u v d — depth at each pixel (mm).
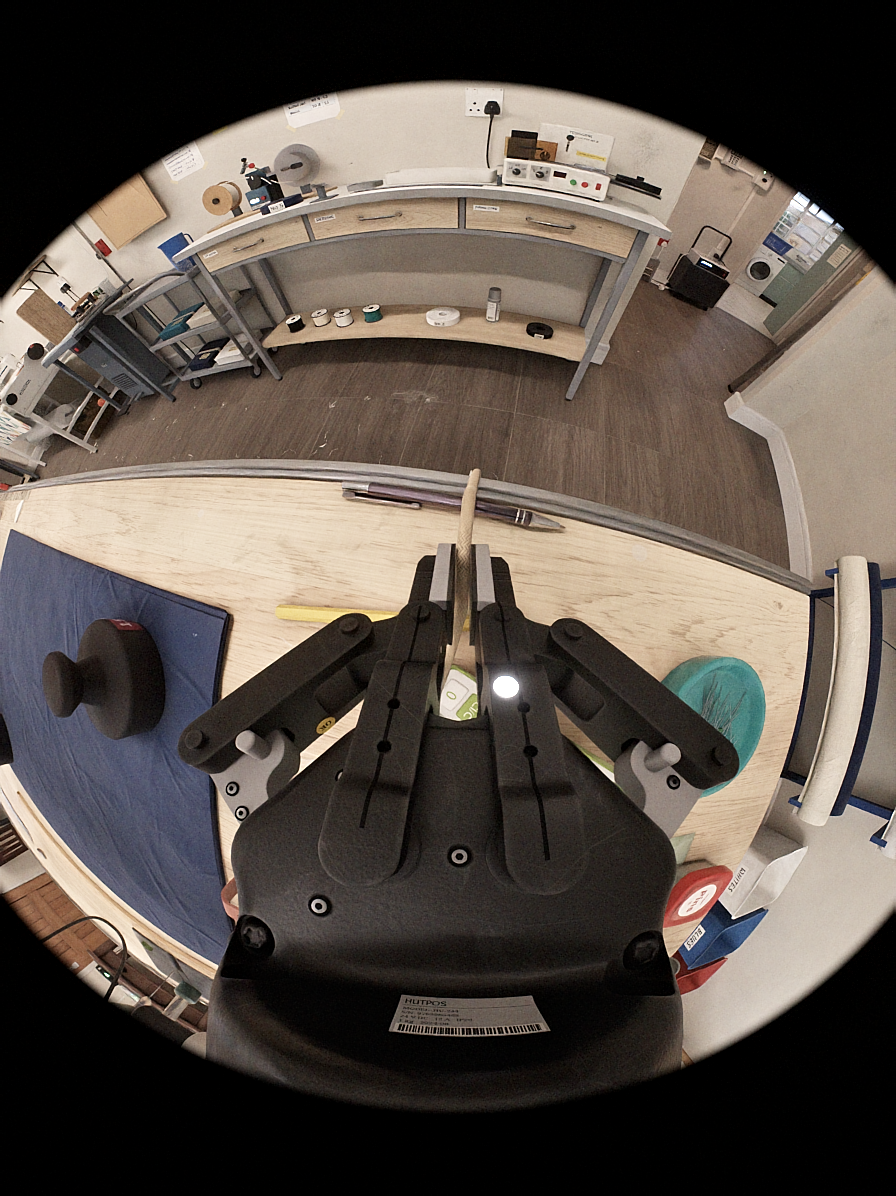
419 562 105
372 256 729
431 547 166
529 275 776
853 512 634
